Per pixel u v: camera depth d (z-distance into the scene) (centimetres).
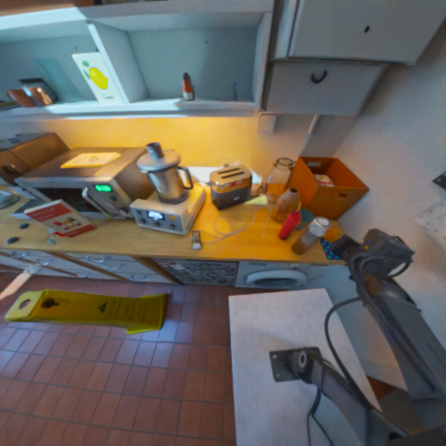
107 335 108.5
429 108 37.2
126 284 134.8
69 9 31.4
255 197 85.2
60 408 83.3
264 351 43.8
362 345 55.6
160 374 94.4
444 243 32.9
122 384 91.0
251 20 36.5
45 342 104.9
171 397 87.4
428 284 37.0
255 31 43.6
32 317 43.6
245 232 67.3
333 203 62.0
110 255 67.8
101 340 106.4
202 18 35.1
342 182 67.9
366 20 26.6
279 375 40.2
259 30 39.2
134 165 63.9
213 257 58.8
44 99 49.3
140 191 69.0
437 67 35.0
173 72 52.7
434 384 12.3
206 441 76.1
